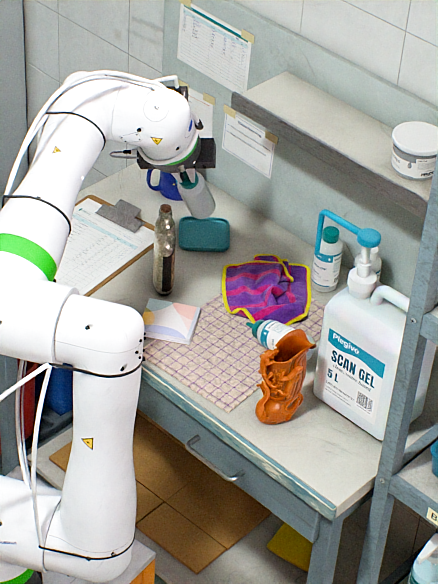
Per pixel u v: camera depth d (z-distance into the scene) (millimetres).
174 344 2680
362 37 2620
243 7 2807
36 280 2064
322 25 2682
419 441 2467
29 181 2174
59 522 2225
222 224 2992
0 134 3524
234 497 3256
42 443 3393
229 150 3017
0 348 2051
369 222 2797
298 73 2760
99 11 3172
